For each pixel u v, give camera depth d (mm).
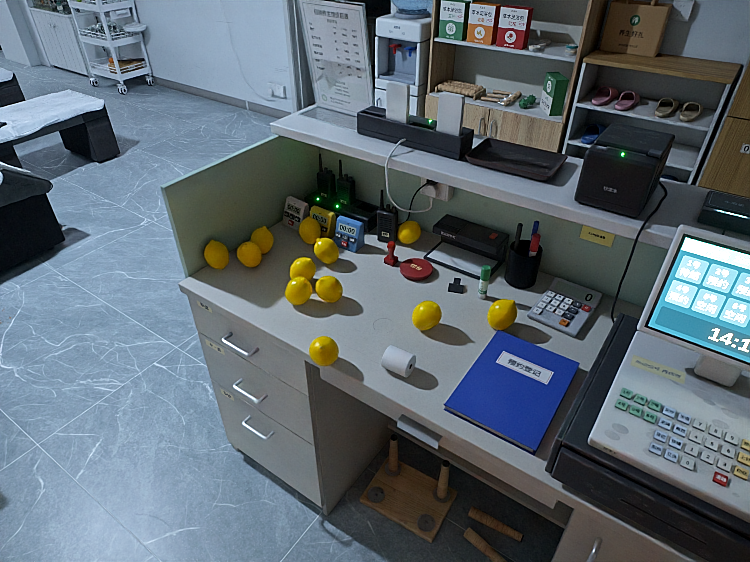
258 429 1569
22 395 2037
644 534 826
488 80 3216
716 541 750
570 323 1203
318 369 1267
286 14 3861
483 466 1023
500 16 2729
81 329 2339
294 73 4113
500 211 1370
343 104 1496
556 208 1090
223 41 4394
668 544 814
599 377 956
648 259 1204
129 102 4802
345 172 1627
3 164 2789
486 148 1304
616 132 1082
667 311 857
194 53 4681
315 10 1349
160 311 2436
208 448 1841
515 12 2677
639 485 798
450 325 1220
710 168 2443
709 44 2506
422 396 1050
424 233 1544
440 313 1172
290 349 1183
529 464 926
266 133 4189
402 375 1077
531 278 1310
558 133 2812
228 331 1356
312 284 1348
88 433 1894
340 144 1352
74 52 5305
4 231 2591
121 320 2387
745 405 841
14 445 1855
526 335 1192
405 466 1759
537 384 1053
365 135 1391
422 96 3209
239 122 4387
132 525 1620
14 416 1956
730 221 989
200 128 4281
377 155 1299
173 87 5092
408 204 1542
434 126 1283
